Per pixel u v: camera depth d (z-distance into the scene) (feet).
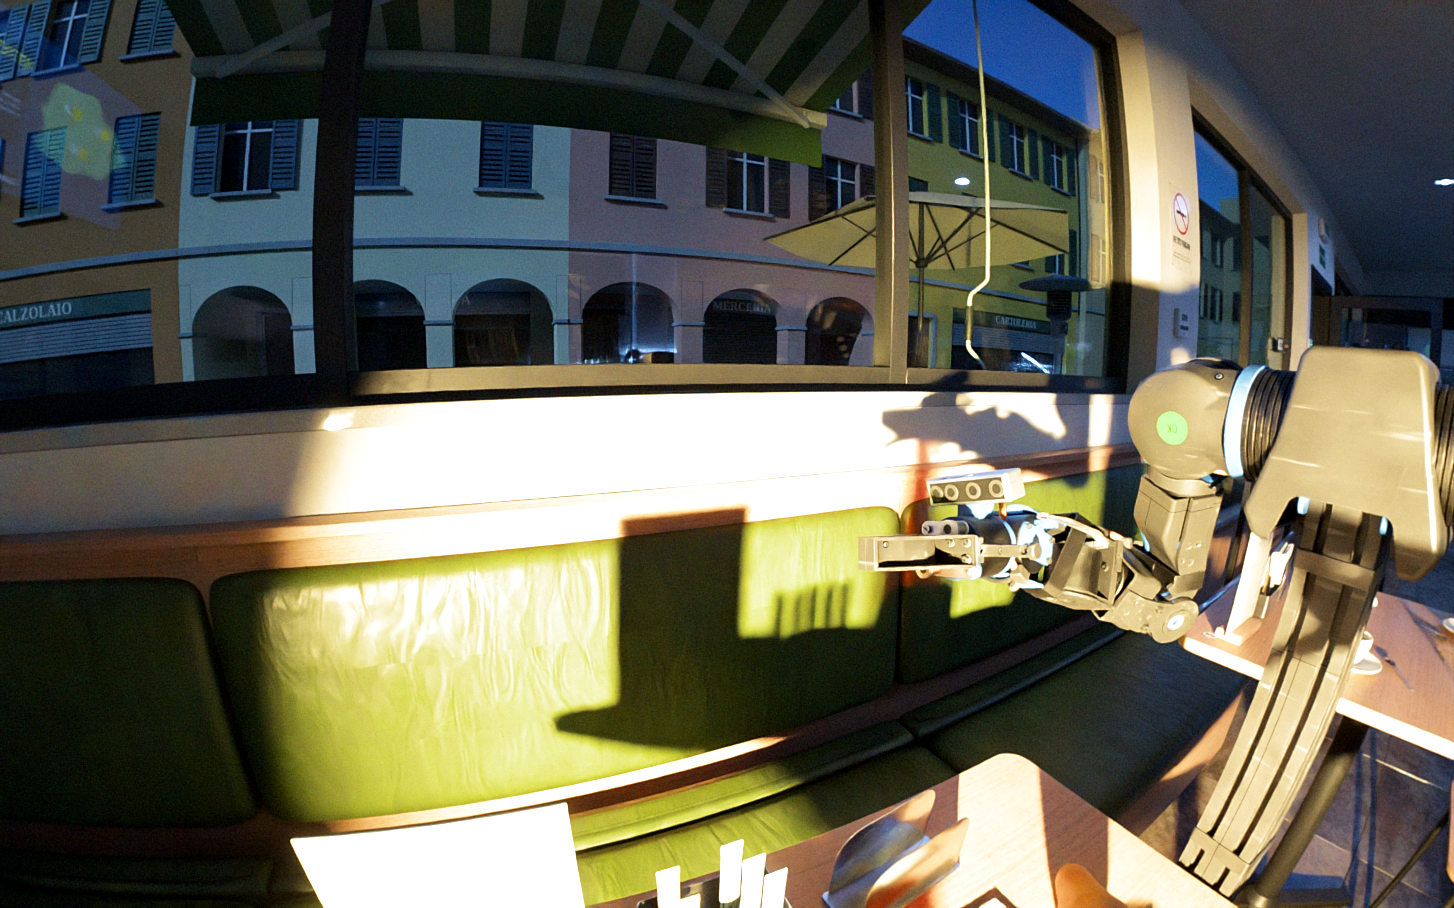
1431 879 1.611
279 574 1.996
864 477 3.044
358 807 2.111
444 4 4.405
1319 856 2.421
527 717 2.415
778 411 2.942
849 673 3.163
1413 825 2.160
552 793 2.730
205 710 1.831
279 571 2.012
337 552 2.127
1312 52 4.118
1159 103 4.235
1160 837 3.236
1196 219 4.798
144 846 1.808
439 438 2.289
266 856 2.112
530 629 2.407
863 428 3.194
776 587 2.910
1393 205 7.150
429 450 2.280
